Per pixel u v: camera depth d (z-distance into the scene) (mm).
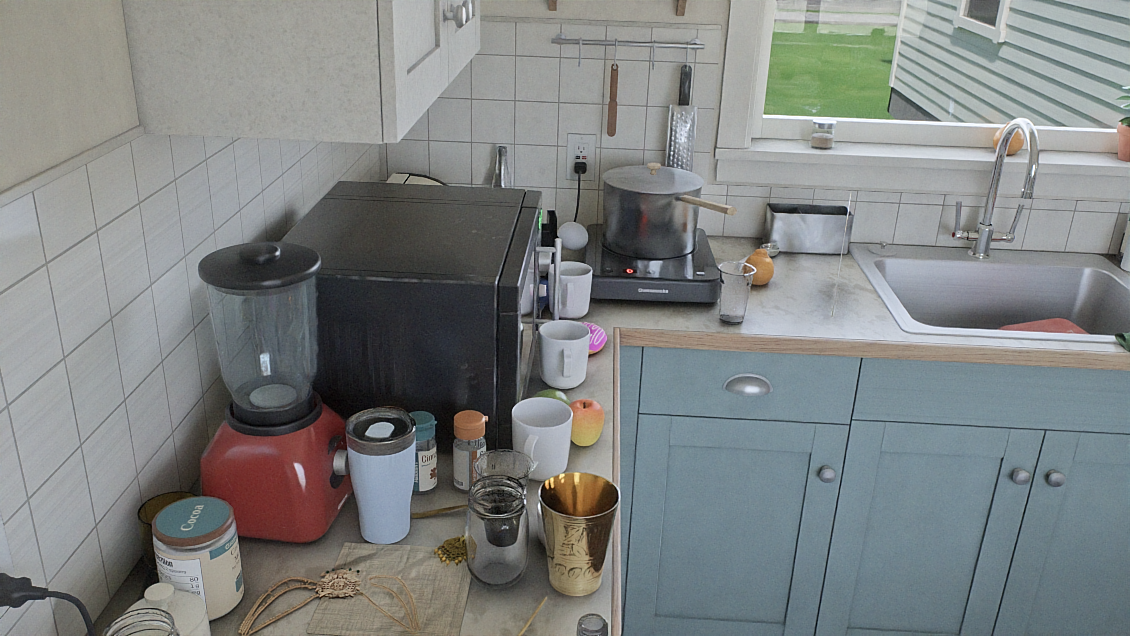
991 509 2130
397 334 1434
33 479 1013
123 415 1201
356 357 1453
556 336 1770
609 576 1261
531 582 1245
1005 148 2332
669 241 2158
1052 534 2157
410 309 1417
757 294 2173
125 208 1180
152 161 1245
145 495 1271
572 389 1731
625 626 2310
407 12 1263
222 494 1280
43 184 997
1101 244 2493
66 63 1043
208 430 1471
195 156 1375
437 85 1467
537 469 1442
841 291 2205
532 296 1745
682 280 2071
